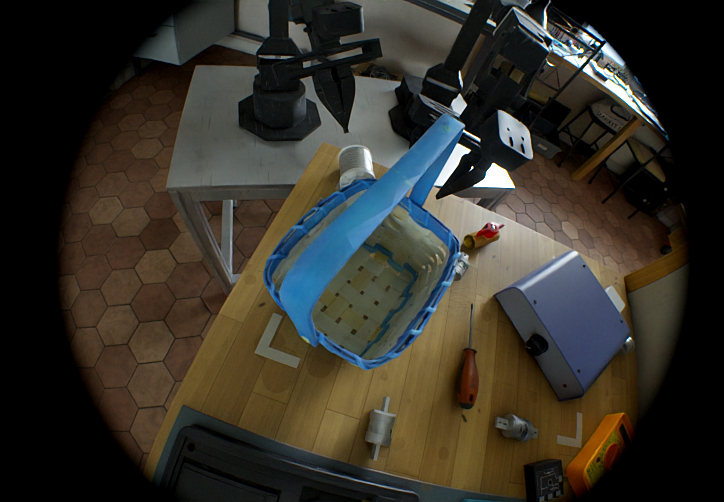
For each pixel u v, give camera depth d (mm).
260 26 1721
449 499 285
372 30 1607
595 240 1912
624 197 2394
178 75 1617
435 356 365
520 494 304
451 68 645
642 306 490
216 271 876
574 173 2190
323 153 484
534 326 382
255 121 649
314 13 261
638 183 2264
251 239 1231
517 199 1863
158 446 241
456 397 346
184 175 541
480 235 442
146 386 867
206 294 1072
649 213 2371
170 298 1025
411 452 303
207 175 555
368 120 771
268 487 236
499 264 469
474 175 364
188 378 280
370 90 848
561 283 408
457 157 797
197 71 702
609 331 390
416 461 299
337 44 326
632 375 437
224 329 314
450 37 1527
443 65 649
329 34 263
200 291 1070
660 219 2441
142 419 815
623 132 1737
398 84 910
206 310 1044
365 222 147
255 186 580
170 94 1520
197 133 600
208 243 727
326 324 343
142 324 954
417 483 287
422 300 297
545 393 379
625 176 2445
